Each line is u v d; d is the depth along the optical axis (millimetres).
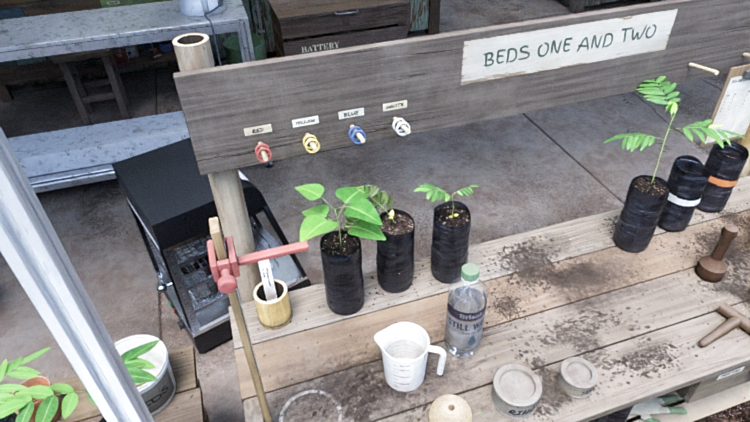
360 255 1133
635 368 1089
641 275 1291
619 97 3309
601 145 2887
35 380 1187
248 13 3637
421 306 1228
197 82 914
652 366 1093
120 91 3074
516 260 1337
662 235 1401
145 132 2586
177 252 2011
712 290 1248
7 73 3207
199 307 1802
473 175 2693
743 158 1401
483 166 2753
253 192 1648
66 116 3250
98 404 523
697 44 1229
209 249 719
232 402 1734
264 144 996
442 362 1030
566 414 1015
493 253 1360
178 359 1319
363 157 2838
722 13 1198
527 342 1145
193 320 1797
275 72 948
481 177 2678
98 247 2326
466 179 2667
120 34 2183
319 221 1029
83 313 455
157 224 1500
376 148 2905
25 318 2024
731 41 1258
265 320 1168
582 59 1148
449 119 1129
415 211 2478
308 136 1014
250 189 1636
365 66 996
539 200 2525
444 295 1253
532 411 1008
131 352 918
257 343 1161
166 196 1595
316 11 3296
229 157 1017
